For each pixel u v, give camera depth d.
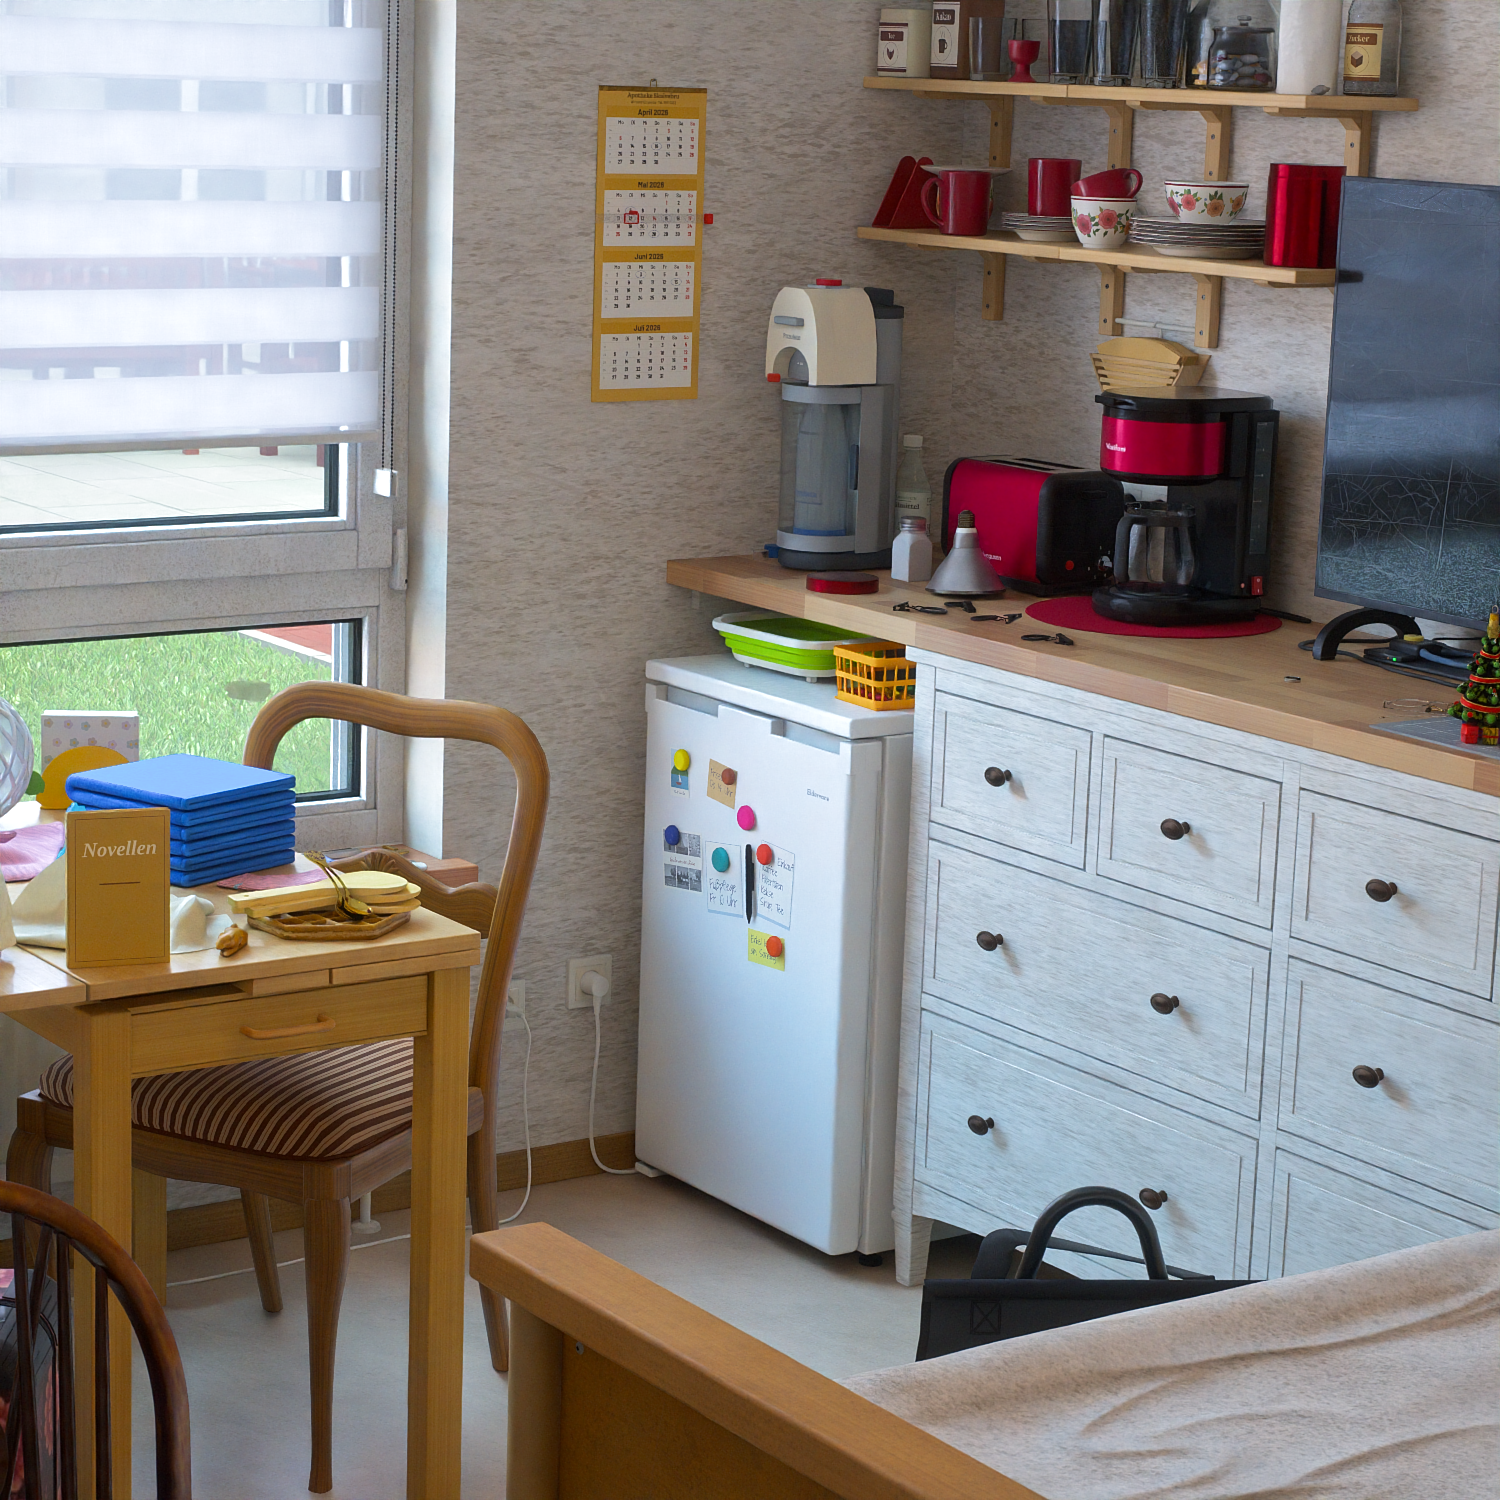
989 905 4.906
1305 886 4.377
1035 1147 4.867
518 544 5.335
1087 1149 4.774
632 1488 2.640
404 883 4.185
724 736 5.266
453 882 5.307
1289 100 4.753
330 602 5.304
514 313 5.258
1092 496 5.198
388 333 5.255
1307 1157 4.417
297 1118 4.296
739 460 5.541
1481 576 4.626
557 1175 5.572
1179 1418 2.879
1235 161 5.160
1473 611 4.643
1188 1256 4.620
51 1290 3.446
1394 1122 4.284
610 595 5.448
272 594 5.245
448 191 5.171
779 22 5.435
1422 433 4.691
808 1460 2.351
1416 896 4.220
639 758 5.535
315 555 5.252
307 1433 4.537
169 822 3.935
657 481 5.459
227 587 5.200
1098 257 5.103
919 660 4.984
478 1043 4.599
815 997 5.128
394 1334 4.894
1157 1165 4.656
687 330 5.435
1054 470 5.245
